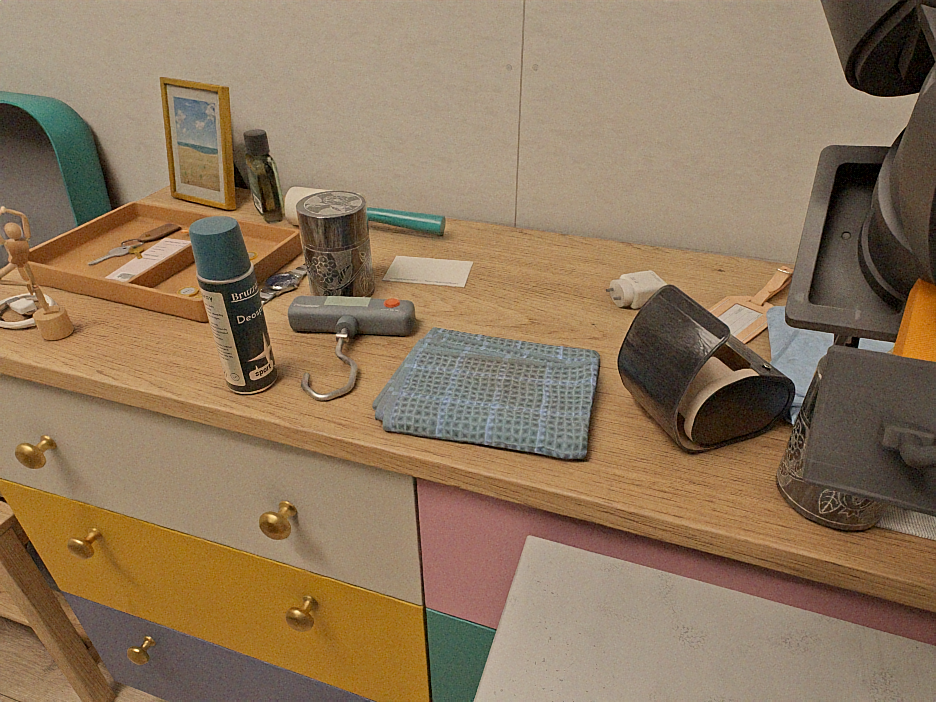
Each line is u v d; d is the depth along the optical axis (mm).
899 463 201
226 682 967
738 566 498
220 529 726
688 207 825
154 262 803
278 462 621
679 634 430
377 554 652
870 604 476
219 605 833
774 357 618
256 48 899
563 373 592
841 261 266
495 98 829
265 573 748
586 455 533
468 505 564
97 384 625
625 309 720
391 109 883
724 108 750
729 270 793
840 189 271
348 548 663
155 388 609
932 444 182
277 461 620
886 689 402
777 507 488
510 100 824
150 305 713
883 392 202
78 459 742
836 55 689
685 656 418
